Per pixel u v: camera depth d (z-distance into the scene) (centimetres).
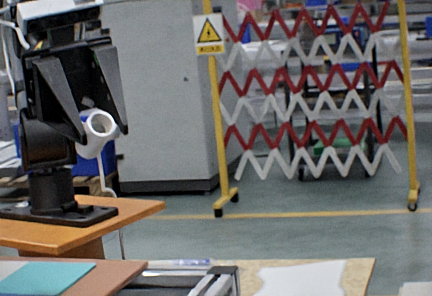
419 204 420.3
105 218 110.0
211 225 424.3
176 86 483.9
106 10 487.5
